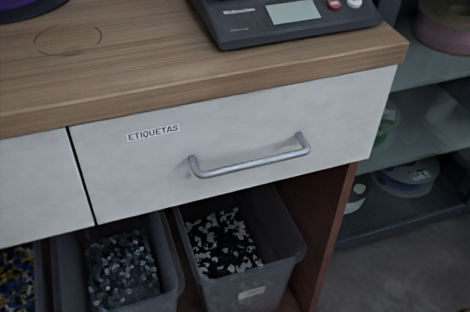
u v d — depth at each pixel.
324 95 0.564
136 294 1.032
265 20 0.527
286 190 1.007
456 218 1.435
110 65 0.495
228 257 1.135
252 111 0.542
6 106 0.440
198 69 0.493
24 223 0.541
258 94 0.527
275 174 0.636
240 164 0.546
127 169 0.538
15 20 0.556
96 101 0.456
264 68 0.499
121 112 0.475
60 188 0.523
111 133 0.495
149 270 1.073
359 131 0.634
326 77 0.546
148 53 0.514
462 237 1.382
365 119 0.621
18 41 0.527
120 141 0.506
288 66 0.508
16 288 0.999
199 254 1.134
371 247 1.349
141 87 0.467
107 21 0.565
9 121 0.439
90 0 0.606
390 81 0.587
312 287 0.982
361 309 1.206
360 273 1.285
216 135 0.549
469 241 1.372
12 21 0.555
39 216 0.541
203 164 0.575
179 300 1.098
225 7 0.529
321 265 0.908
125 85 0.469
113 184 0.546
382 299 1.229
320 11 0.545
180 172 0.571
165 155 0.543
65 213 0.552
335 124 0.607
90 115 0.465
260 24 0.523
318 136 0.612
